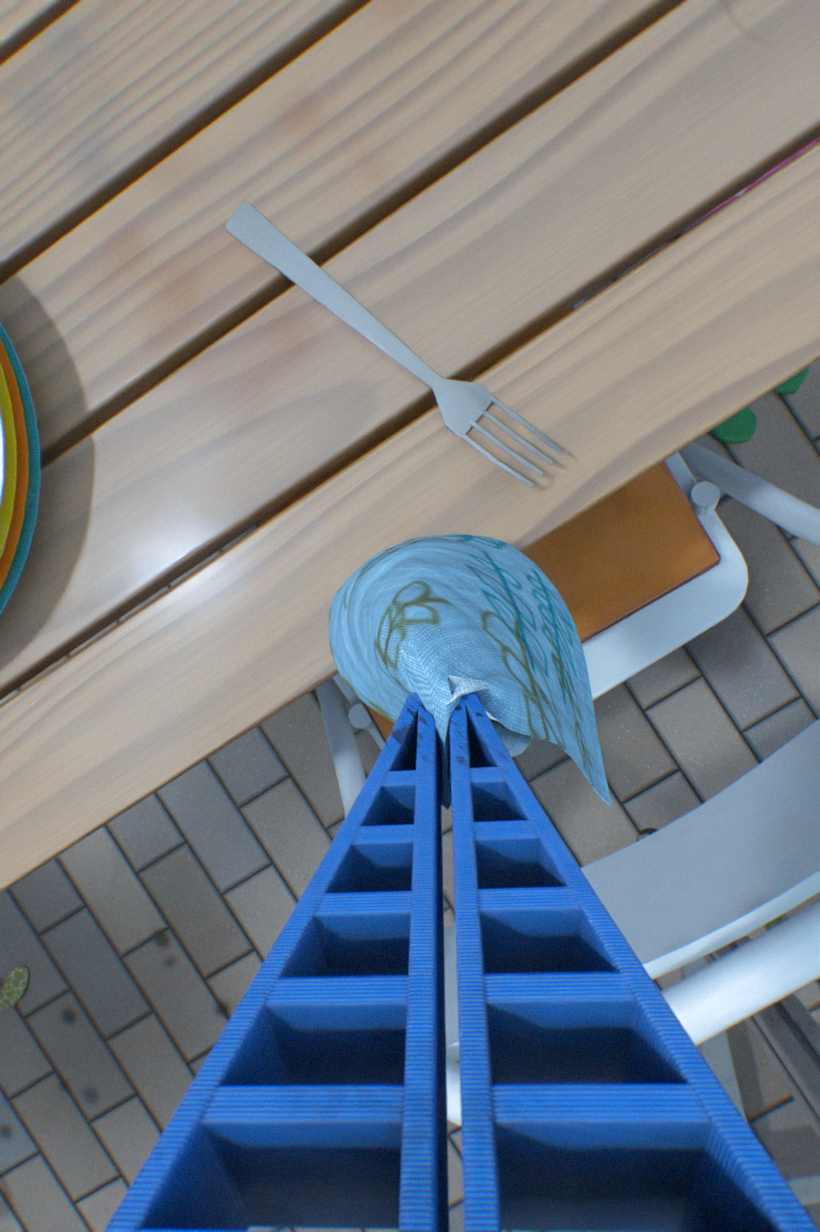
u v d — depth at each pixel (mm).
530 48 315
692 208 313
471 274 322
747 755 1036
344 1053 70
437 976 71
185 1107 59
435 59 319
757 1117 1057
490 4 316
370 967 79
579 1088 57
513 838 82
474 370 336
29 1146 1173
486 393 321
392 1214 65
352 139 324
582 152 315
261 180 329
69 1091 1162
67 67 335
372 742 1088
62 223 342
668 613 596
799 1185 919
